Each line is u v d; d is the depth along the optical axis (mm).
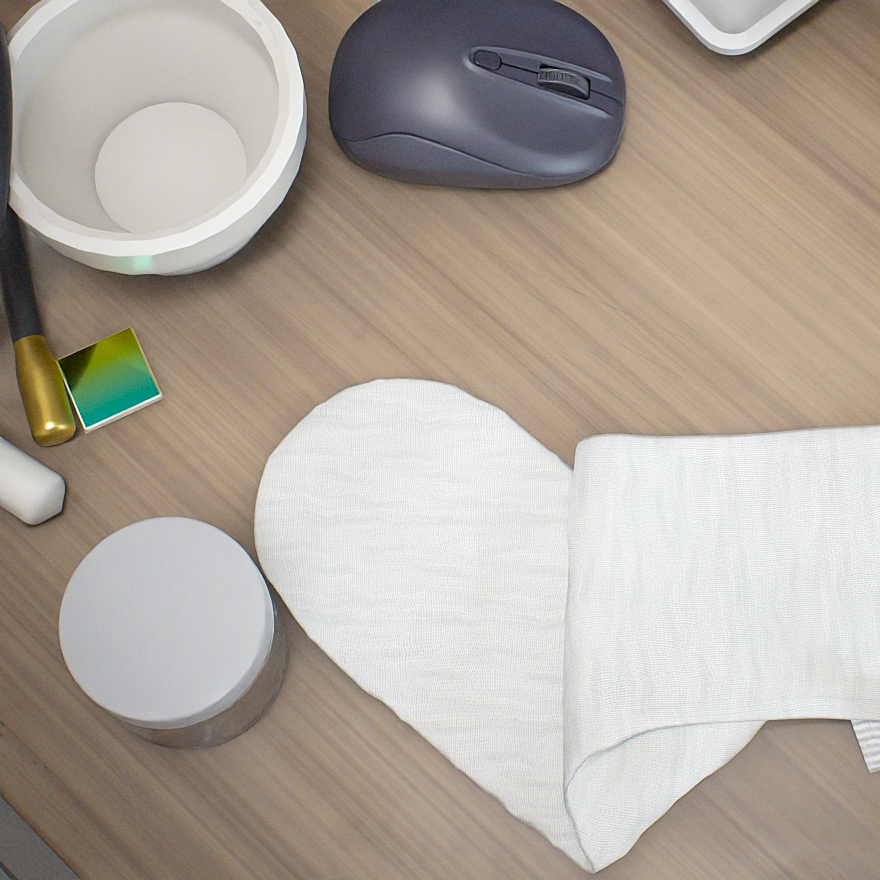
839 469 657
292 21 718
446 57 667
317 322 680
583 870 621
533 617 644
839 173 698
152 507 659
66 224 628
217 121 692
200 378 674
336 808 627
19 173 642
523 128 672
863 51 713
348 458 661
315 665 642
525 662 639
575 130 680
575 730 617
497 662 639
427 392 669
